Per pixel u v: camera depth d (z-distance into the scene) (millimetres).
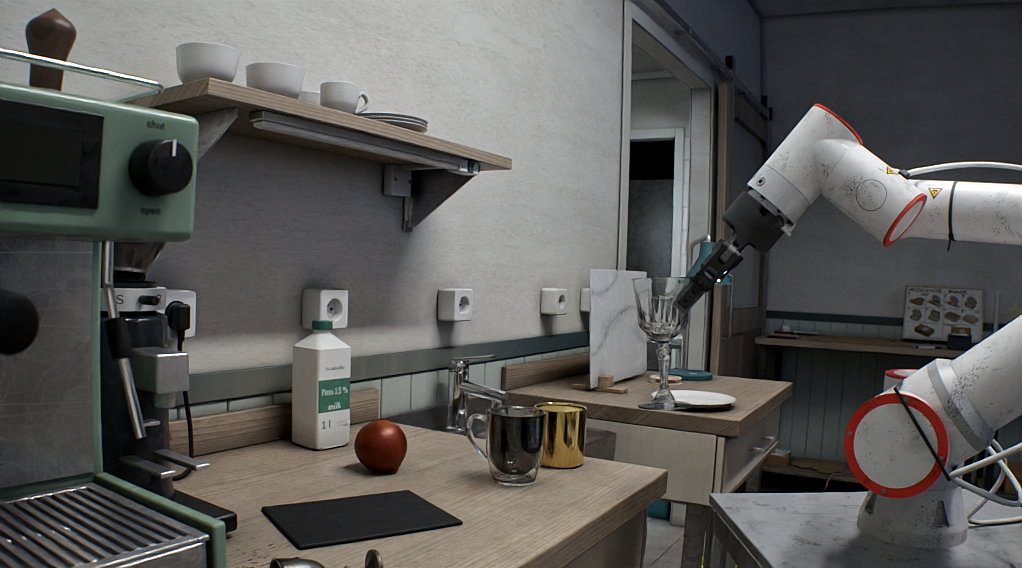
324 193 1304
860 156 829
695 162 3411
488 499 950
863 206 820
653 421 1638
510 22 1812
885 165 823
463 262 1690
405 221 1493
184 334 990
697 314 3414
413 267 1535
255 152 1163
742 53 3918
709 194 3389
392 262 1476
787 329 4132
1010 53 3565
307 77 1248
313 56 1256
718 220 3377
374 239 1426
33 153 391
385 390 1470
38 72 468
